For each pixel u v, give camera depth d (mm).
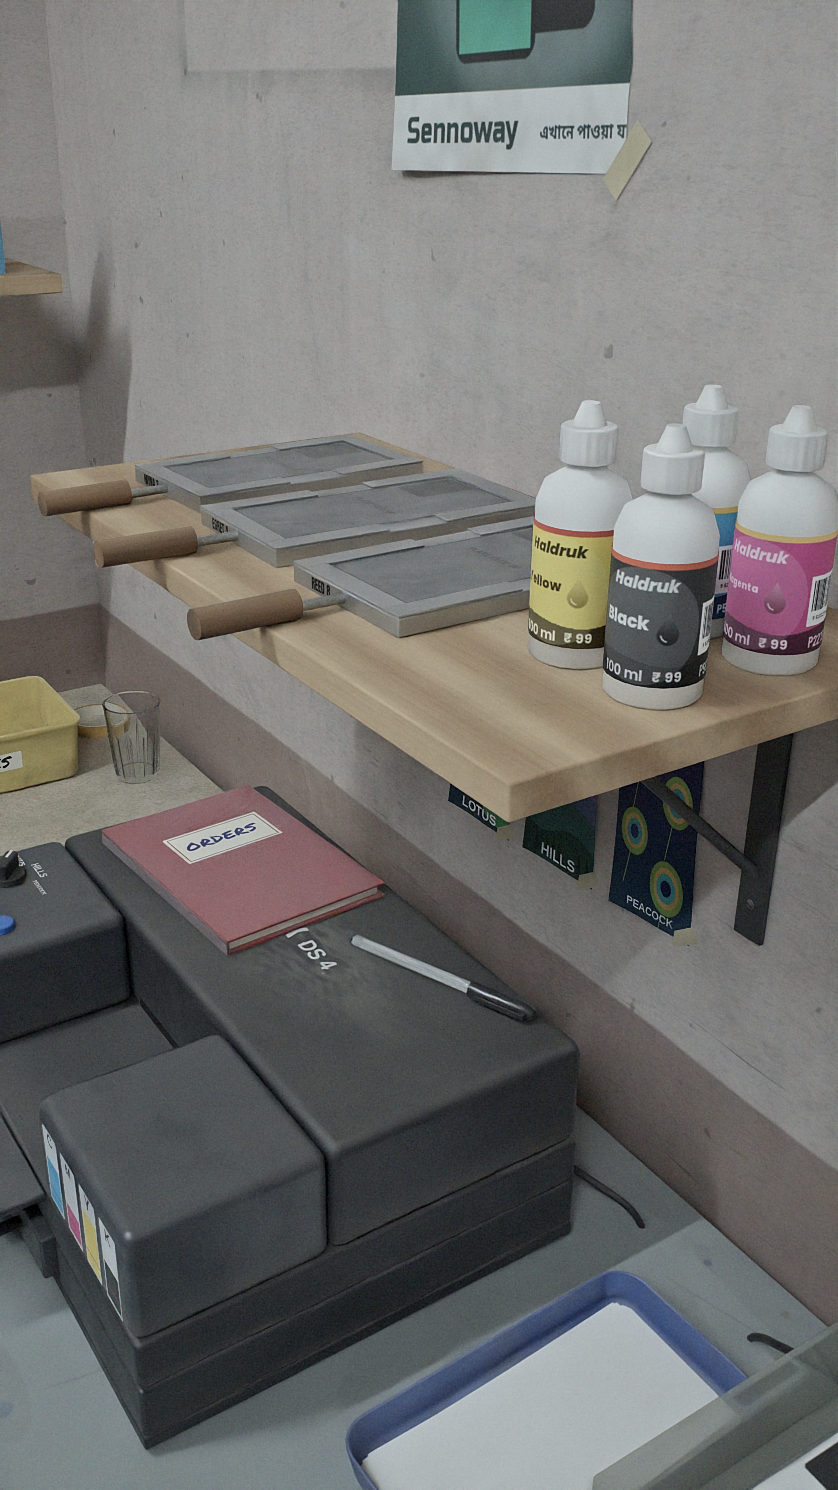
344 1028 850
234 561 788
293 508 851
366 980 897
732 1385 791
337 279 1076
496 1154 831
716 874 858
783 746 777
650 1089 968
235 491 884
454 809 1107
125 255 1411
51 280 1350
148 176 1323
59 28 1423
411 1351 826
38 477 954
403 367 1026
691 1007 909
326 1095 793
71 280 1554
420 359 1005
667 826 884
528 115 844
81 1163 744
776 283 715
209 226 1239
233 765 1474
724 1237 911
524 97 843
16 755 1458
